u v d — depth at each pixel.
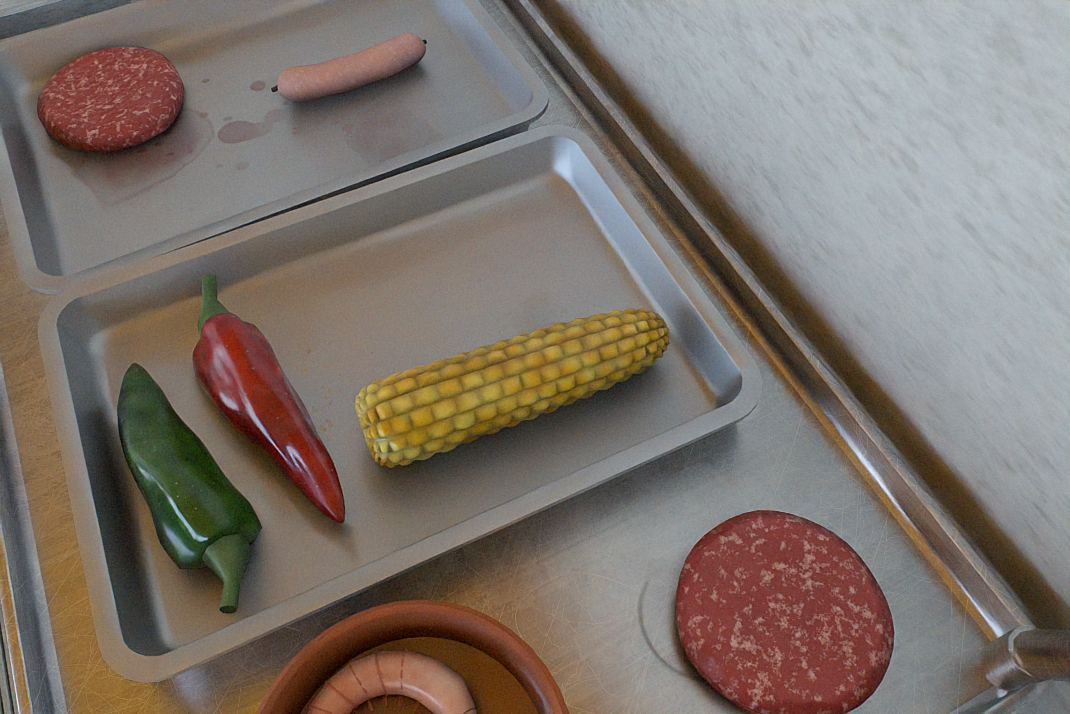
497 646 0.409
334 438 0.492
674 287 0.514
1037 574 0.435
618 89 0.654
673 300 0.519
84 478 0.445
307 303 0.545
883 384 0.491
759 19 0.466
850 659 0.406
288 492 0.474
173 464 0.442
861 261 0.466
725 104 0.528
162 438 0.457
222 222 0.540
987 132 0.357
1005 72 0.338
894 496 0.468
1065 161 0.329
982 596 0.432
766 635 0.413
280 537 0.460
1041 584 0.435
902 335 0.459
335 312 0.541
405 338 0.529
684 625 0.418
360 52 0.641
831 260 0.491
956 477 0.464
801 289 0.531
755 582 0.428
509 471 0.480
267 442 0.464
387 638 0.421
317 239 0.554
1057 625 0.436
